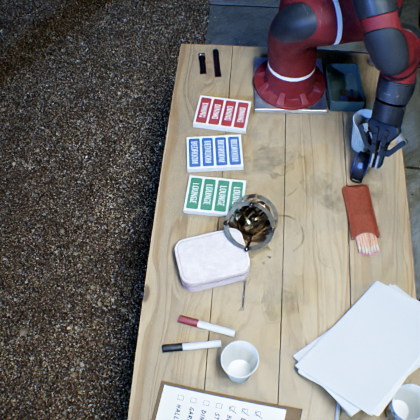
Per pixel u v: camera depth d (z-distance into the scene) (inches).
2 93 106.67
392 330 48.42
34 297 85.48
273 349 50.81
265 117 63.82
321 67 66.70
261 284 53.99
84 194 94.73
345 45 110.44
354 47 110.15
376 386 44.65
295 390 48.88
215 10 116.03
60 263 88.29
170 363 50.36
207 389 49.12
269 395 48.72
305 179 59.67
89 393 78.13
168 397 48.59
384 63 43.90
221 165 59.98
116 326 83.07
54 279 86.89
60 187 95.53
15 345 81.66
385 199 58.28
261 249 55.80
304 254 55.43
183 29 113.74
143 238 90.19
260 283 54.04
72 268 88.06
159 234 56.84
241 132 62.62
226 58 68.48
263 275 54.44
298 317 52.26
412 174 95.09
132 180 95.66
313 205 58.11
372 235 55.80
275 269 54.72
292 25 51.93
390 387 44.18
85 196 94.39
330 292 53.40
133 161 97.79
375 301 51.44
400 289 52.20
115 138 100.11
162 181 59.91
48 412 76.84
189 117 64.04
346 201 57.89
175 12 116.15
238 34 112.24
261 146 61.86
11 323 83.30
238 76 66.97
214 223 57.33
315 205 58.10
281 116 63.86
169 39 112.37
